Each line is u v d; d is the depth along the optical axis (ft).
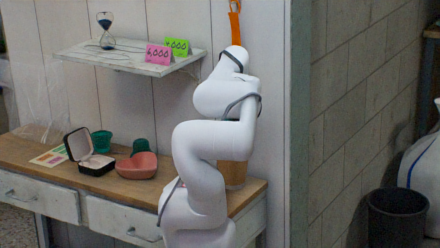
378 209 9.589
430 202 10.238
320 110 8.153
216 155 4.805
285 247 7.466
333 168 8.858
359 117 9.337
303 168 7.313
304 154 7.269
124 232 7.221
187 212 5.108
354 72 8.868
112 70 7.927
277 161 7.120
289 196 7.181
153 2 7.264
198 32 7.086
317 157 8.337
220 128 4.785
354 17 8.518
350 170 9.415
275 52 6.676
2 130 13.924
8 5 8.468
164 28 7.306
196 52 7.038
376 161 10.305
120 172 7.294
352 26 8.518
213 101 4.991
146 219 6.971
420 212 9.483
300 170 7.255
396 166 11.227
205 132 4.777
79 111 8.467
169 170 7.532
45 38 8.331
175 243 5.384
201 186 4.835
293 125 6.903
